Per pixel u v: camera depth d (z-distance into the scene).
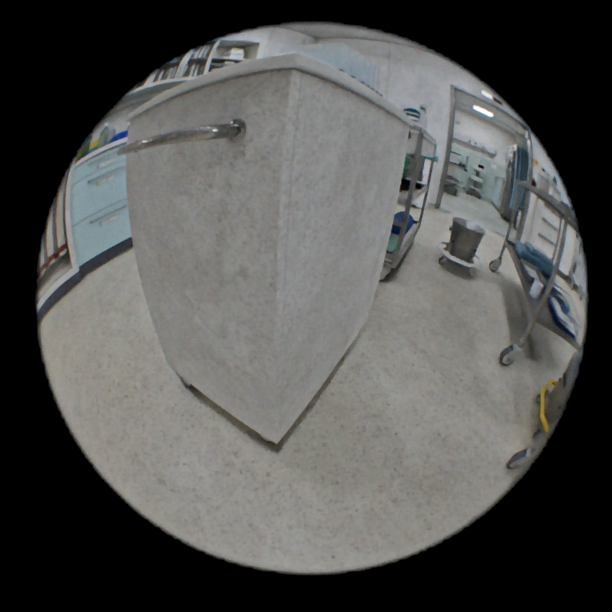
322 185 0.343
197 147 0.295
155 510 0.422
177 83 1.418
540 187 0.983
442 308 1.422
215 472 0.623
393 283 1.586
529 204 2.586
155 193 0.390
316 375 0.683
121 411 0.700
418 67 2.336
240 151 0.268
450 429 0.796
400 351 1.123
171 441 0.672
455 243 1.797
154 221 0.428
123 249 1.657
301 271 0.386
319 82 0.231
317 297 0.481
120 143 1.128
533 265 1.389
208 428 0.746
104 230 1.373
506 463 0.606
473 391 0.940
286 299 0.377
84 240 1.227
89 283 1.279
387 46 2.258
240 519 0.503
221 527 0.461
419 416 0.851
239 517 0.509
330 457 0.717
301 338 0.485
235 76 0.211
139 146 0.277
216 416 0.789
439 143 2.978
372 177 0.511
